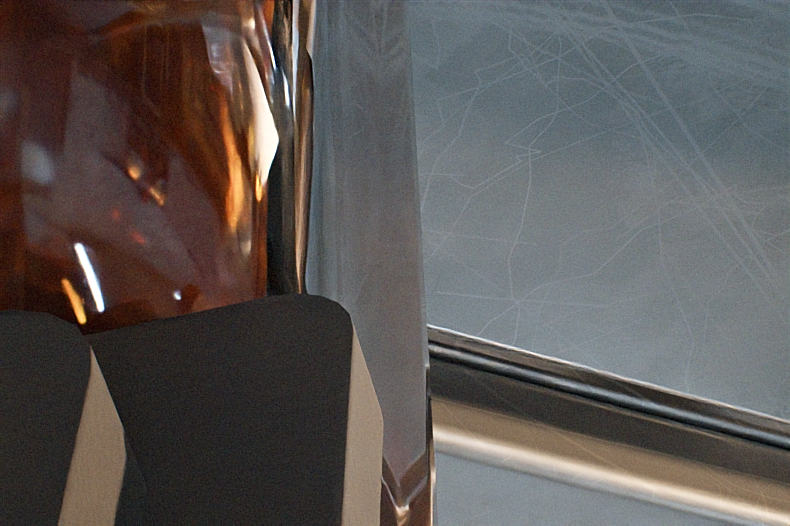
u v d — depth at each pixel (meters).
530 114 0.340
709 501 0.421
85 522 0.083
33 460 0.084
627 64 0.333
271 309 0.101
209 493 0.091
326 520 0.088
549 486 0.413
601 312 0.376
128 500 0.089
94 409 0.087
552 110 0.340
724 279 0.370
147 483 0.093
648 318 0.377
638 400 0.429
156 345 0.101
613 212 0.357
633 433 0.422
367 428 0.097
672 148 0.347
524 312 0.375
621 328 0.379
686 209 0.357
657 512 0.420
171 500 0.092
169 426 0.096
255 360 0.098
